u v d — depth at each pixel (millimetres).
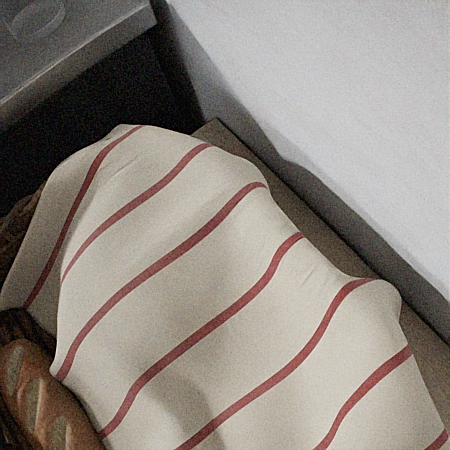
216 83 478
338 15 247
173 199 400
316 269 357
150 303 372
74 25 417
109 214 399
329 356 357
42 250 444
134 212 399
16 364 413
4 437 423
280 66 342
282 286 377
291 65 328
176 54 518
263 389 370
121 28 422
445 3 183
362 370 329
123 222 398
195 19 406
